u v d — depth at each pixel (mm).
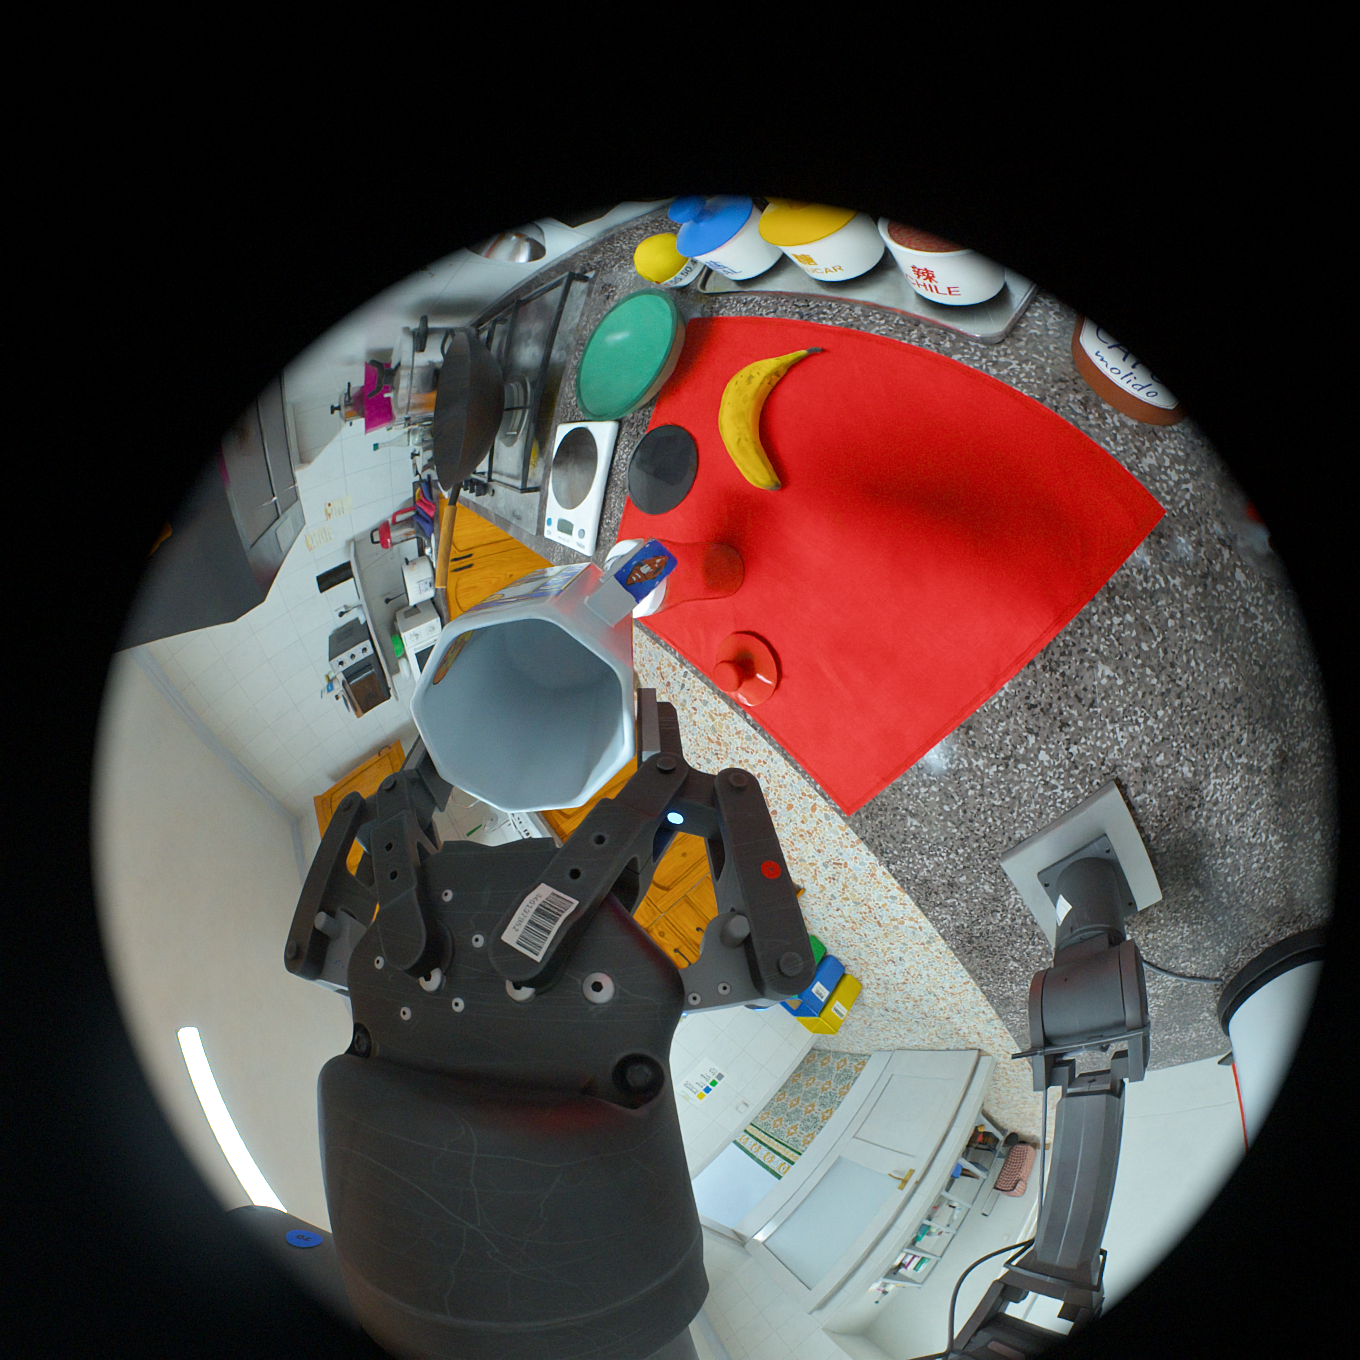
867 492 162
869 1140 1529
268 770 908
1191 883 89
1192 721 65
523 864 68
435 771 89
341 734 1396
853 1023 2426
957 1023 1574
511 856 68
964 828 272
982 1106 1703
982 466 93
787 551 239
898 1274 836
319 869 50
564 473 286
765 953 64
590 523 329
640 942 64
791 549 236
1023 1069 1274
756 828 82
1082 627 114
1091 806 156
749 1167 2092
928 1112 1405
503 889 63
